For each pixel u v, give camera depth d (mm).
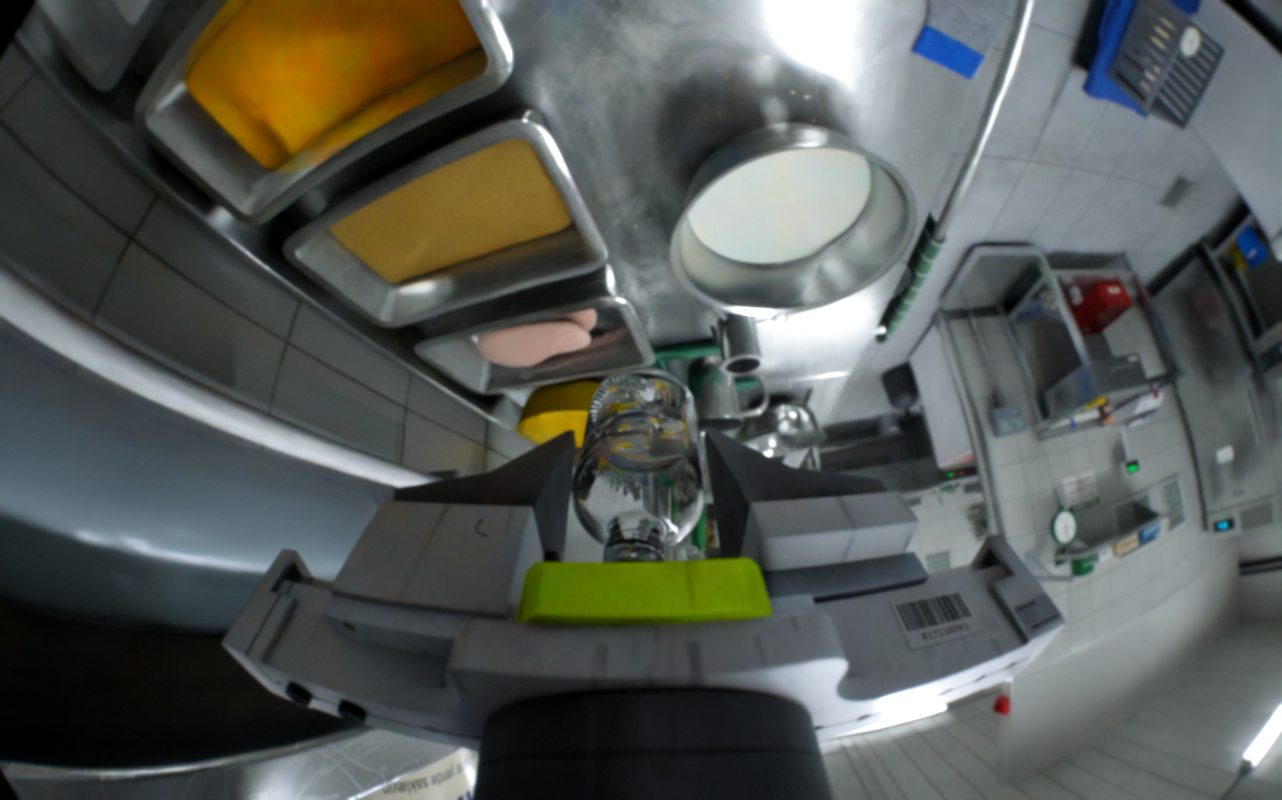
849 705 56
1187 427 1478
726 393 637
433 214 302
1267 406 695
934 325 2267
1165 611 1192
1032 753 1226
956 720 2226
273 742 69
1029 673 1419
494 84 177
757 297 405
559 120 265
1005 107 889
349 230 292
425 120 187
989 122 256
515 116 233
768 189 316
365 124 187
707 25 200
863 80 233
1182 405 1534
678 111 268
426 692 56
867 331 613
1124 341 1810
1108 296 1472
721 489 119
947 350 2164
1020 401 1903
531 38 197
